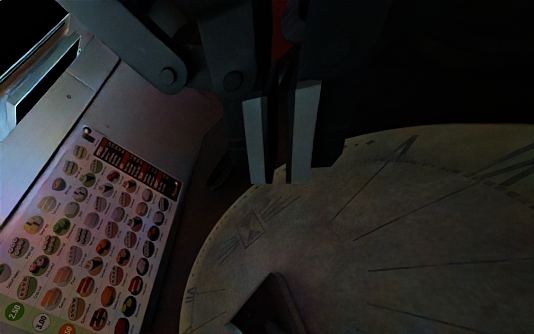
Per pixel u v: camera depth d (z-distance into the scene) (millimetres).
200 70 76
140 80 573
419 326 118
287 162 83
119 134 485
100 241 370
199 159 504
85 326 318
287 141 78
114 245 376
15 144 380
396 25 56
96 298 336
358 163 180
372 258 144
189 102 614
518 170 122
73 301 324
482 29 115
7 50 3319
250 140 83
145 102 551
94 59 521
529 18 109
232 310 214
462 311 112
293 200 214
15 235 328
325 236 173
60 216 361
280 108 321
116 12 69
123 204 410
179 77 75
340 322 142
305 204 201
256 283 205
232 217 283
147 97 560
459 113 156
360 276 144
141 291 365
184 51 73
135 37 72
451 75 171
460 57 131
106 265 359
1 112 4579
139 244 393
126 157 451
